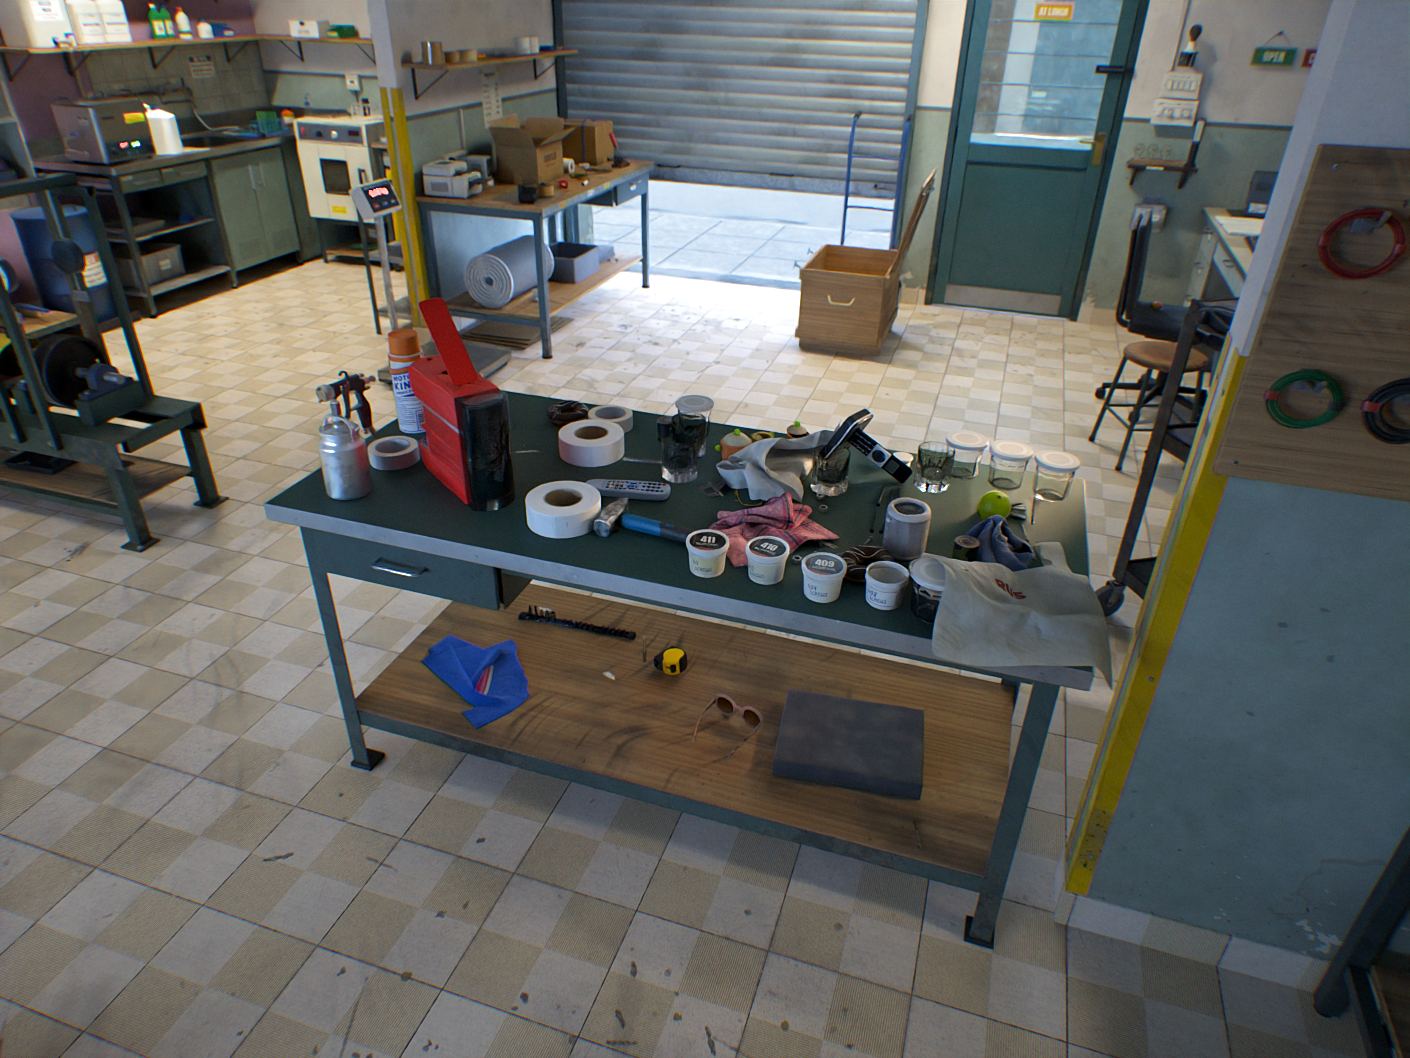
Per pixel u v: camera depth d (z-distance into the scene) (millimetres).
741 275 6613
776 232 7783
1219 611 1610
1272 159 5097
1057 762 2498
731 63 5654
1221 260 4572
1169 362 3812
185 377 4752
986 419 4480
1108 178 5394
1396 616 1518
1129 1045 1830
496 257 4992
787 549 1764
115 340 5207
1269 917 1885
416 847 2214
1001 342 5462
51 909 2049
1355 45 1191
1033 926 2059
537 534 1921
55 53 5336
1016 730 2603
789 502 1951
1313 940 1877
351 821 2278
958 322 5774
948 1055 1806
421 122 4795
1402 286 1281
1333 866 1780
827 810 2081
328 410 4426
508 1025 1841
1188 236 5402
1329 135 1244
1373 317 1310
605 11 5736
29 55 5202
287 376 4790
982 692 2440
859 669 2513
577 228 6568
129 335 3379
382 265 4621
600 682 2446
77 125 5074
